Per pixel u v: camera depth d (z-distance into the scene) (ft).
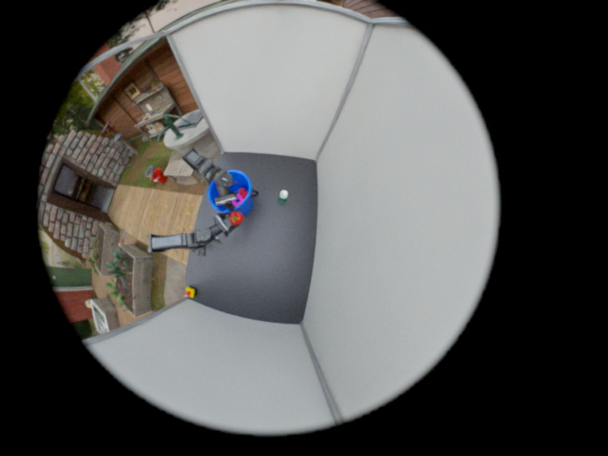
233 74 1.283
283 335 1.574
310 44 0.697
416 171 0.464
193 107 7.013
